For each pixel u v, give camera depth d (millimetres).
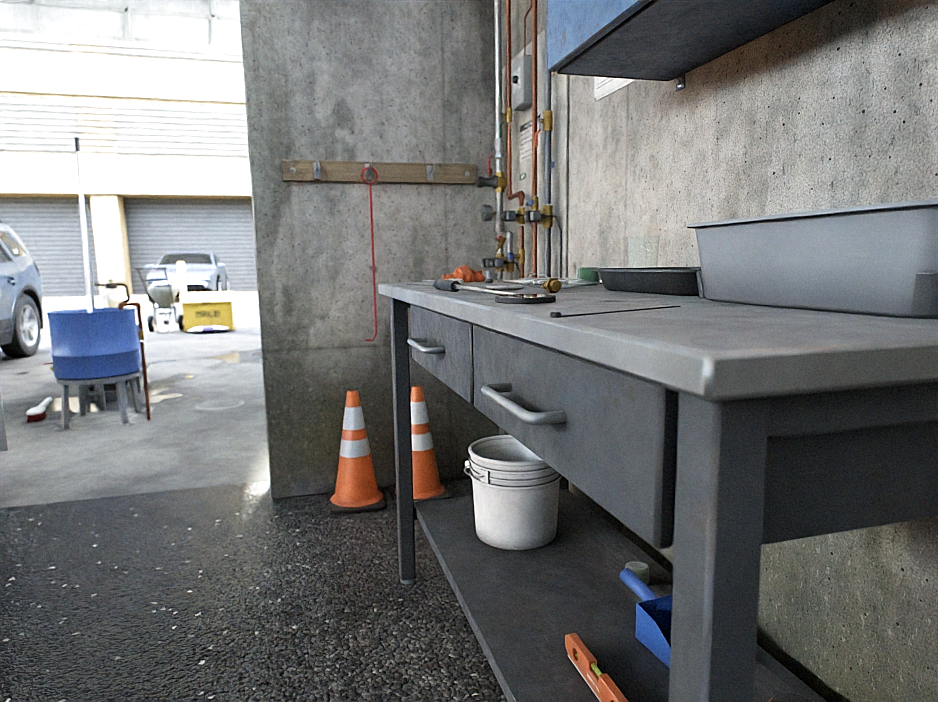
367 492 2453
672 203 1447
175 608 1760
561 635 1200
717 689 438
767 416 417
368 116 2463
